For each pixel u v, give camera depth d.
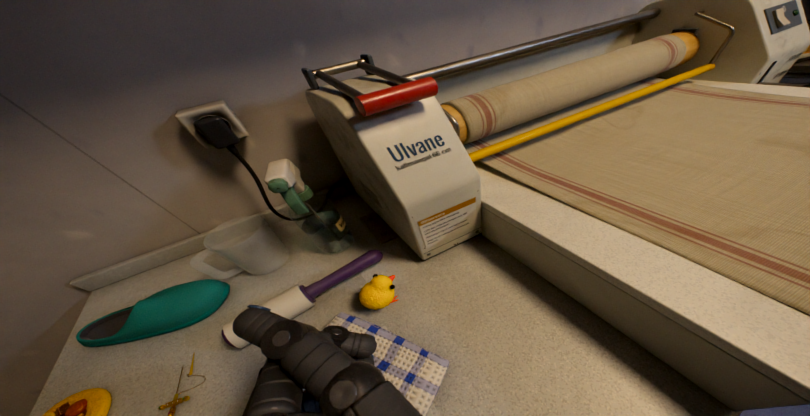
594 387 0.263
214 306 0.403
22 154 0.355
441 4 0.469
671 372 0.263
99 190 0.417
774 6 0.516
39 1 0.289
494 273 0.388
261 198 0.547
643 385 0.258
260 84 0.424
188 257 0.532
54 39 0.309
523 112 0.457
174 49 0.357
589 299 0.310
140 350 0.378
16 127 0.338
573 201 0.349
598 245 0.289
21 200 0.383
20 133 0.342
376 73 0.350
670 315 0.229
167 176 0.447
